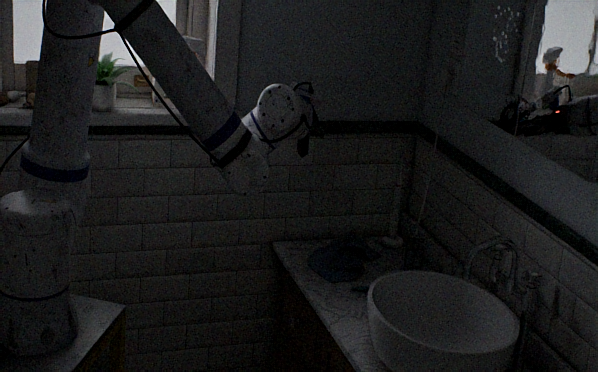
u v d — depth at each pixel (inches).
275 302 112.61
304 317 102.49
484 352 78.89
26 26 97.78
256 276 110.58
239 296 110.70
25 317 78.28
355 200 112.19
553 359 85.43
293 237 110.71
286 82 104.62
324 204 110.80
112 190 100.98
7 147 95.75
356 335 90.85
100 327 84.16
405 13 107.18
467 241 101.25
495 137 95.95
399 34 107.74
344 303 96.86
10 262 77.10
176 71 75.49
